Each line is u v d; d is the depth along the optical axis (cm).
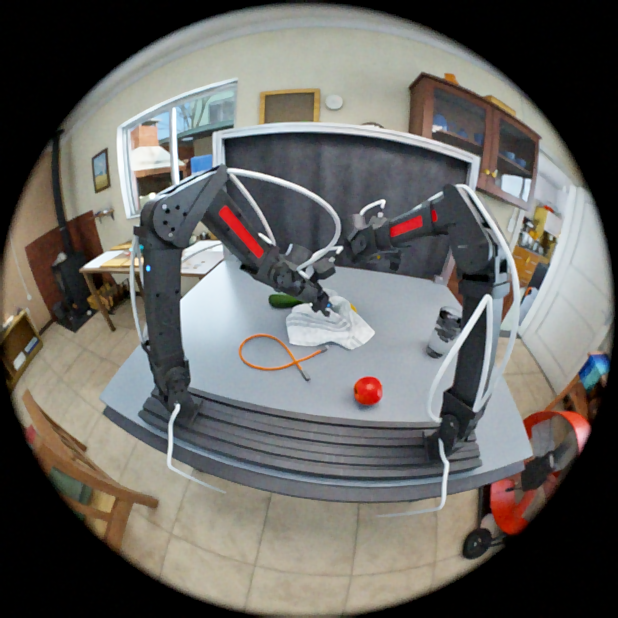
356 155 73.9
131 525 44.1
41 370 98.8
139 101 84.2
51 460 17.3
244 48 65.6
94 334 157.2
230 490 78.7
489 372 22.7
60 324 159.8
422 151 66.8
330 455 32.2
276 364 54.4
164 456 86.2
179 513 61.6
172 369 29.5
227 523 63.5
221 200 26.0
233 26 43.4
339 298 63.9
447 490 26.3
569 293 98.9
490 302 18.7
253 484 30.0
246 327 65.8
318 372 52.8
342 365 54.9
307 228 98.6
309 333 60.8
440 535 51.5
